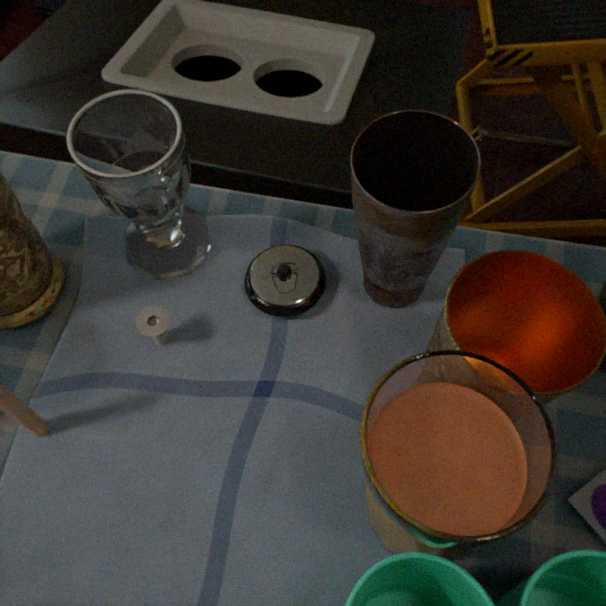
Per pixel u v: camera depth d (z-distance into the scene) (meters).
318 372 0.485
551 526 0.435
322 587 0.421
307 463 0.456
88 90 0.754
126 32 0.840
